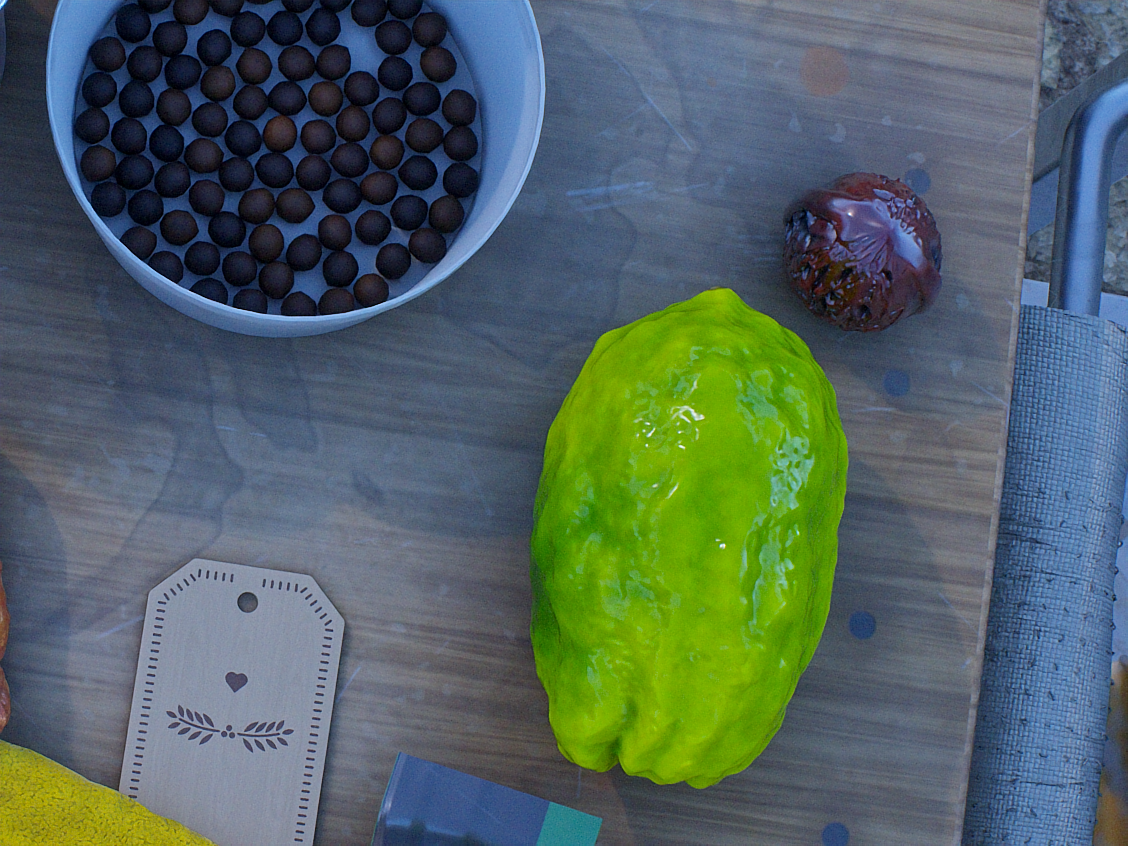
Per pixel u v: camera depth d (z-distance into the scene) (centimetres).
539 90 64.7
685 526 61.0
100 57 69.0
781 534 61.6
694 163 70.3
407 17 69.8
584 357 69.4
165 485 68.4
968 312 70.1
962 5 71.4
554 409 69.2
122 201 68.5
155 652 67.5
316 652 67.7
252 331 67.6
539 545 64.3
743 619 61.0
